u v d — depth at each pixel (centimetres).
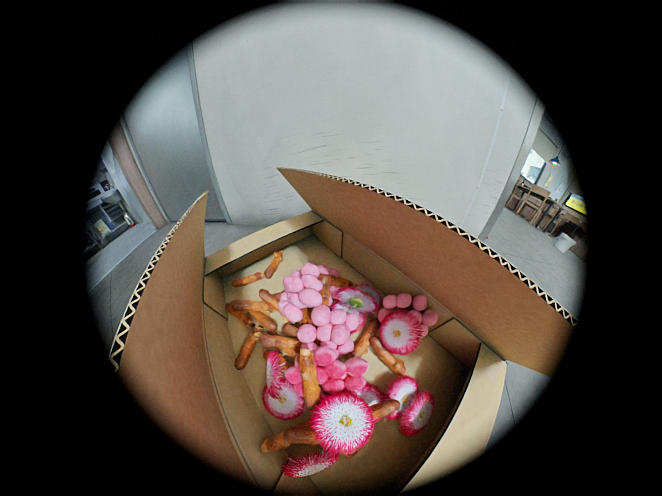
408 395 8.1
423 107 12.8
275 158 25.1
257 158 25.1
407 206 6.2
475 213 23.2
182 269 6.2
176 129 15.4
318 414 5.5
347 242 24.7
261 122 18.8
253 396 8.5
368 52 7.4
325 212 22.5
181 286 5.7
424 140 17.3
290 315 14.3
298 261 27.8
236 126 18.8
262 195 32.4
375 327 16.2
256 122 18.7
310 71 11.1
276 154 24.4
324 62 9.6
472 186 19.4
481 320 6.4
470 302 6.7
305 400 7.0
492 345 6.4
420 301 13.4
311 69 10.8
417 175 22.7
